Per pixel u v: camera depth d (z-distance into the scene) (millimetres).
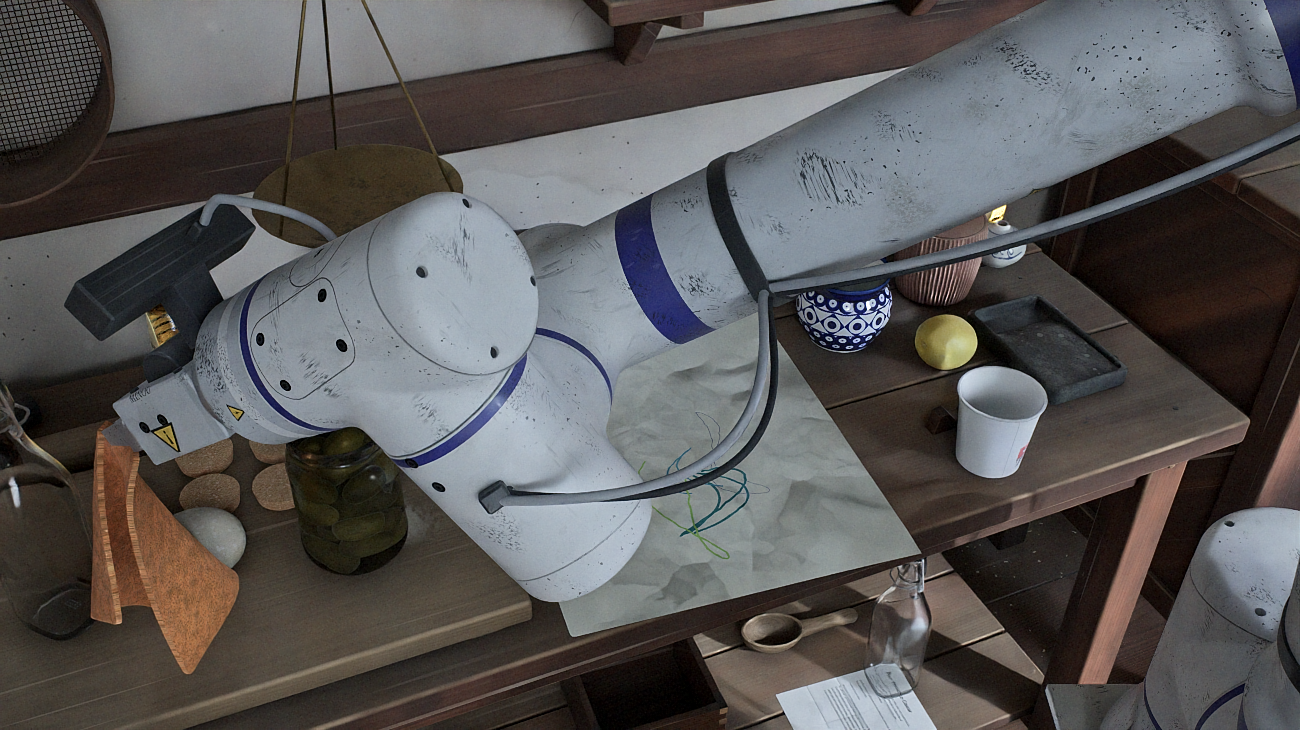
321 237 1060
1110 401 1336
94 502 887
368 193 1121
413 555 1101
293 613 1047
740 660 1737
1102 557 1459
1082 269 1816
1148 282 1697
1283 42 629
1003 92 689
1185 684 995
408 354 631
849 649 1754
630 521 744
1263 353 1540
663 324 796
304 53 1295
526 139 1459
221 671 999
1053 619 2059
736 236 755
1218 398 1341
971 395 1256
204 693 982
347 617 1044
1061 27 681
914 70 730
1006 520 1231
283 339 670
